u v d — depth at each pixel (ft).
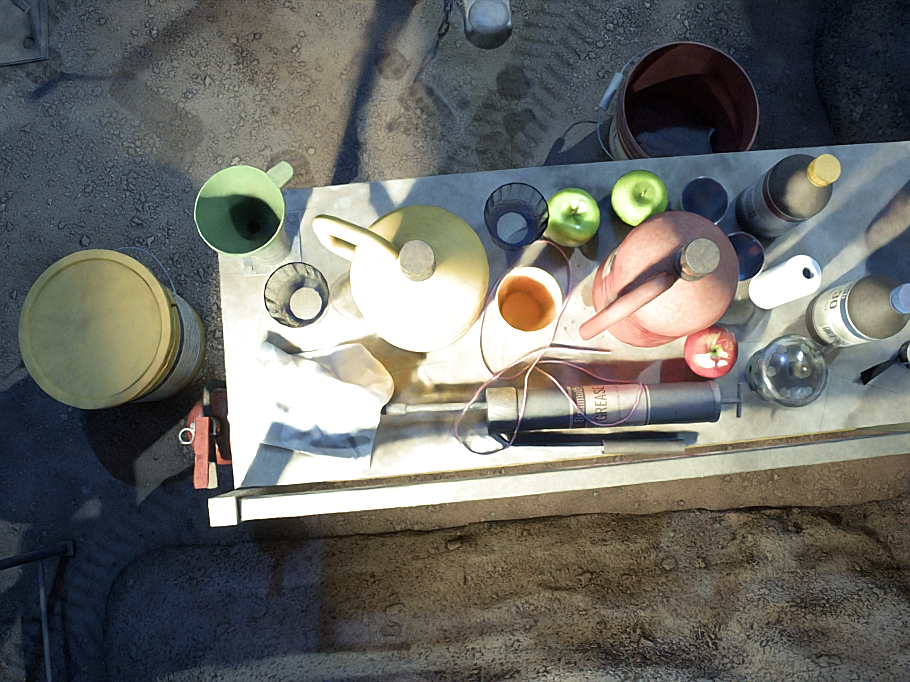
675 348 4.167
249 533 6.737
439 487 3.619
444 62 7.077
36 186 6.979
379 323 3.666
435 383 4.150
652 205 3.978
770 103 7.061
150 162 6.999
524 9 7.124
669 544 6.365
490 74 7.068
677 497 6.771
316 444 4.009
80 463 6.779
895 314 3.527
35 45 7.073
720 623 5.742
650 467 3.629
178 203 6.970
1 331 6.872
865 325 3.637
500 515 6.755
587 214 3.983
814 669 5.288
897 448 3.637
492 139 7.020
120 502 6.752
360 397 3.878
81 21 7.108
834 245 4.215
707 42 7.105
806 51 7.104
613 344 4.168
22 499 6.751
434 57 7.081
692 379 4.155
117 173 6.991
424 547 6.522
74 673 6.633
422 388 4.147
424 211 3.692
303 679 5.508
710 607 5.852
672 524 6.593
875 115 6.744
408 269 3.361
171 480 6.770
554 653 5.447
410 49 7.087
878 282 3.608
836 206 4.233
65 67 7.072
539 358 4.137
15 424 6.804
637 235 3.513
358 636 5.788
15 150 7.006
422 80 7.062
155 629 6.146
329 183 6.988
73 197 6.972
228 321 4.173
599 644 5.530
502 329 4.173
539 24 7.111
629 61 6.509
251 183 3.637
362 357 4.124
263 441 4.092
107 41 7.092
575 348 4.166
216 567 6.448
